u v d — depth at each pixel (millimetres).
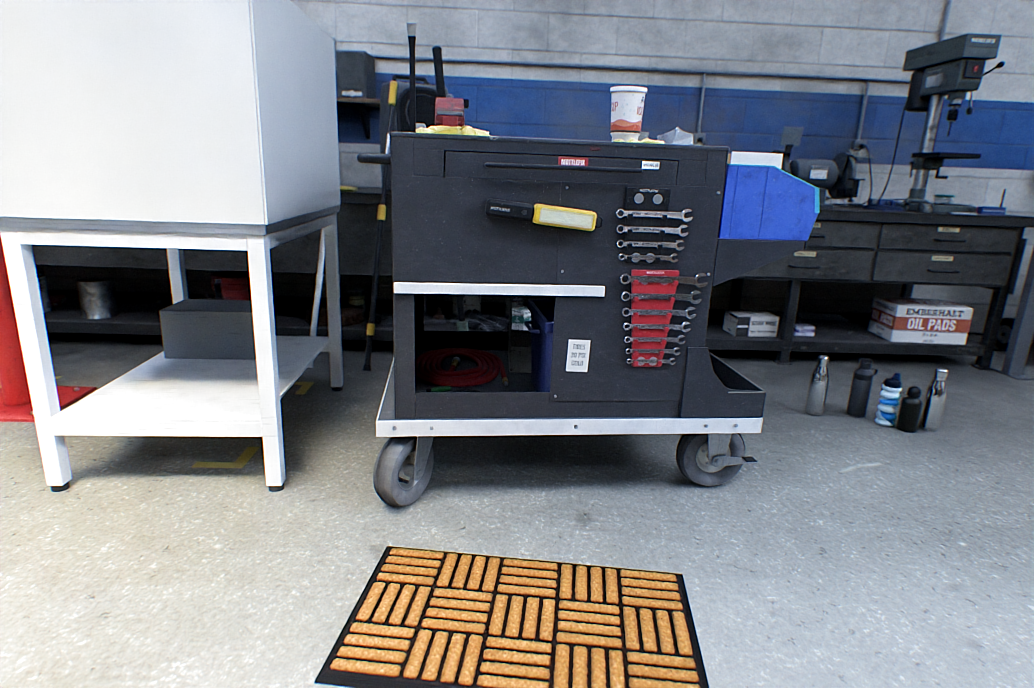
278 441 1839
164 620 1343
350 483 1949
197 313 2287
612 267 1661
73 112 1549
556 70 3725
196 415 1822
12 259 1649
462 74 3712
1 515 1706
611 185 1602
